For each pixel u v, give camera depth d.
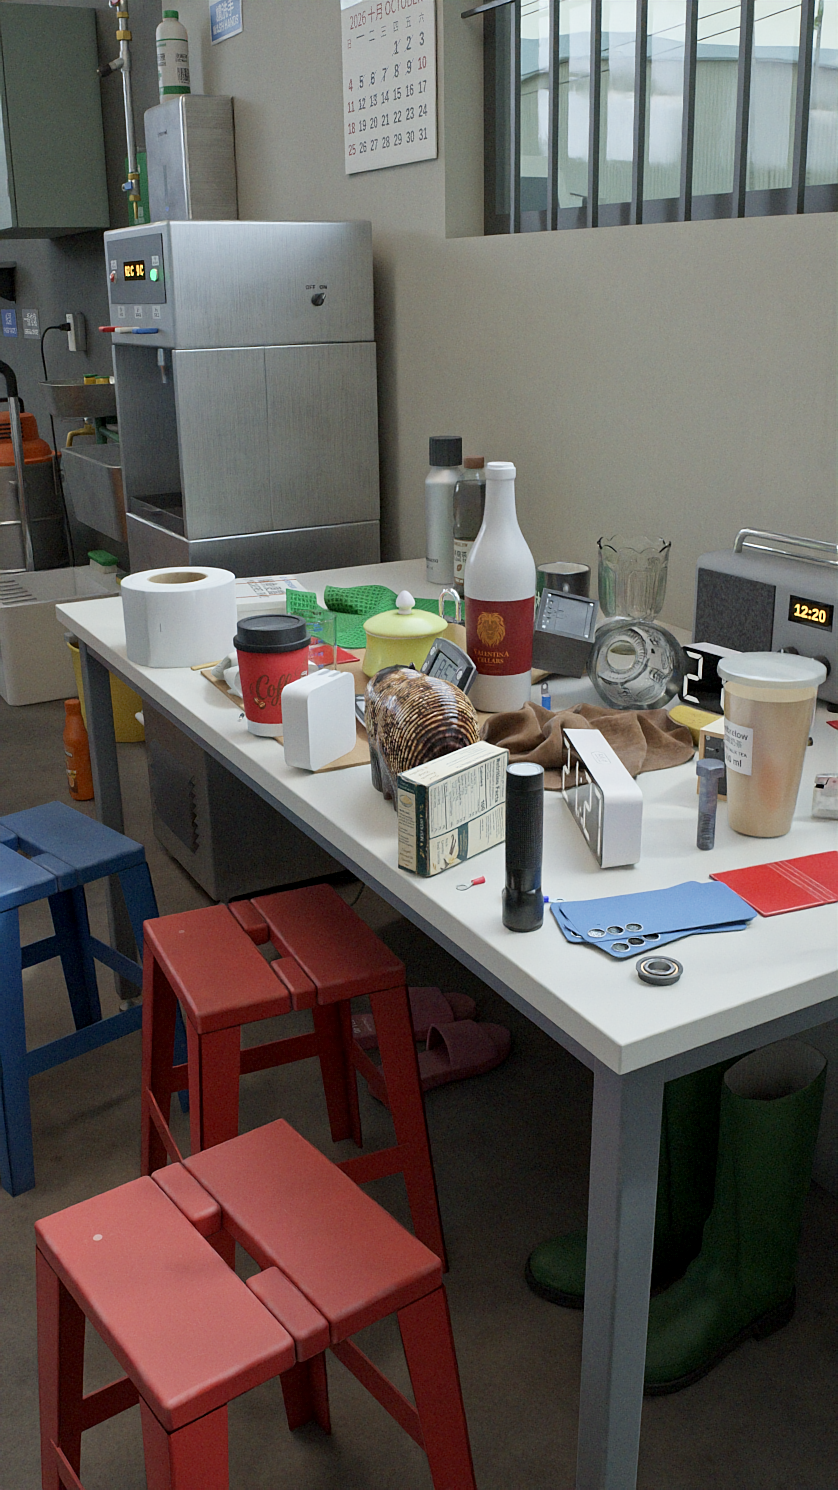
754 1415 1.458
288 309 2.367
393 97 2.337
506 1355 1.554
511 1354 1.555
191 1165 1.204
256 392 2.384
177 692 1.632
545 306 2.057
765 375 1.664
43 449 4.551
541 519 2.174
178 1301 1.037
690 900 1.044
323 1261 1.080
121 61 3.329
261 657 1.415
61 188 3.840
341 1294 1.043
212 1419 0.966
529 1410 1.474
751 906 1.044
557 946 0.991
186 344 2.296
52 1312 1.129
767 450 1.686
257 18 2.792
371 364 2.477
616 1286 0.973
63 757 3.605
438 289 2.332
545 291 2.050
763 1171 1.473
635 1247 0.970
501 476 1.445
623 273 1.875
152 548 2.605
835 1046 1.766
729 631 1.612
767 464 1.690
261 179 2.918
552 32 1.983
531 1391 1.500
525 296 2.100
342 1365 1.543
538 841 0.993
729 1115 1.467
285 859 2.700
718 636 1.631
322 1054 1.885
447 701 1.176
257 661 1.418
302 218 2.768
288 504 2.478
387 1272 1.066
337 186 2.602
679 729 1.406
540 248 2.041
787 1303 1.574
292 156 2.759
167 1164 1.912
